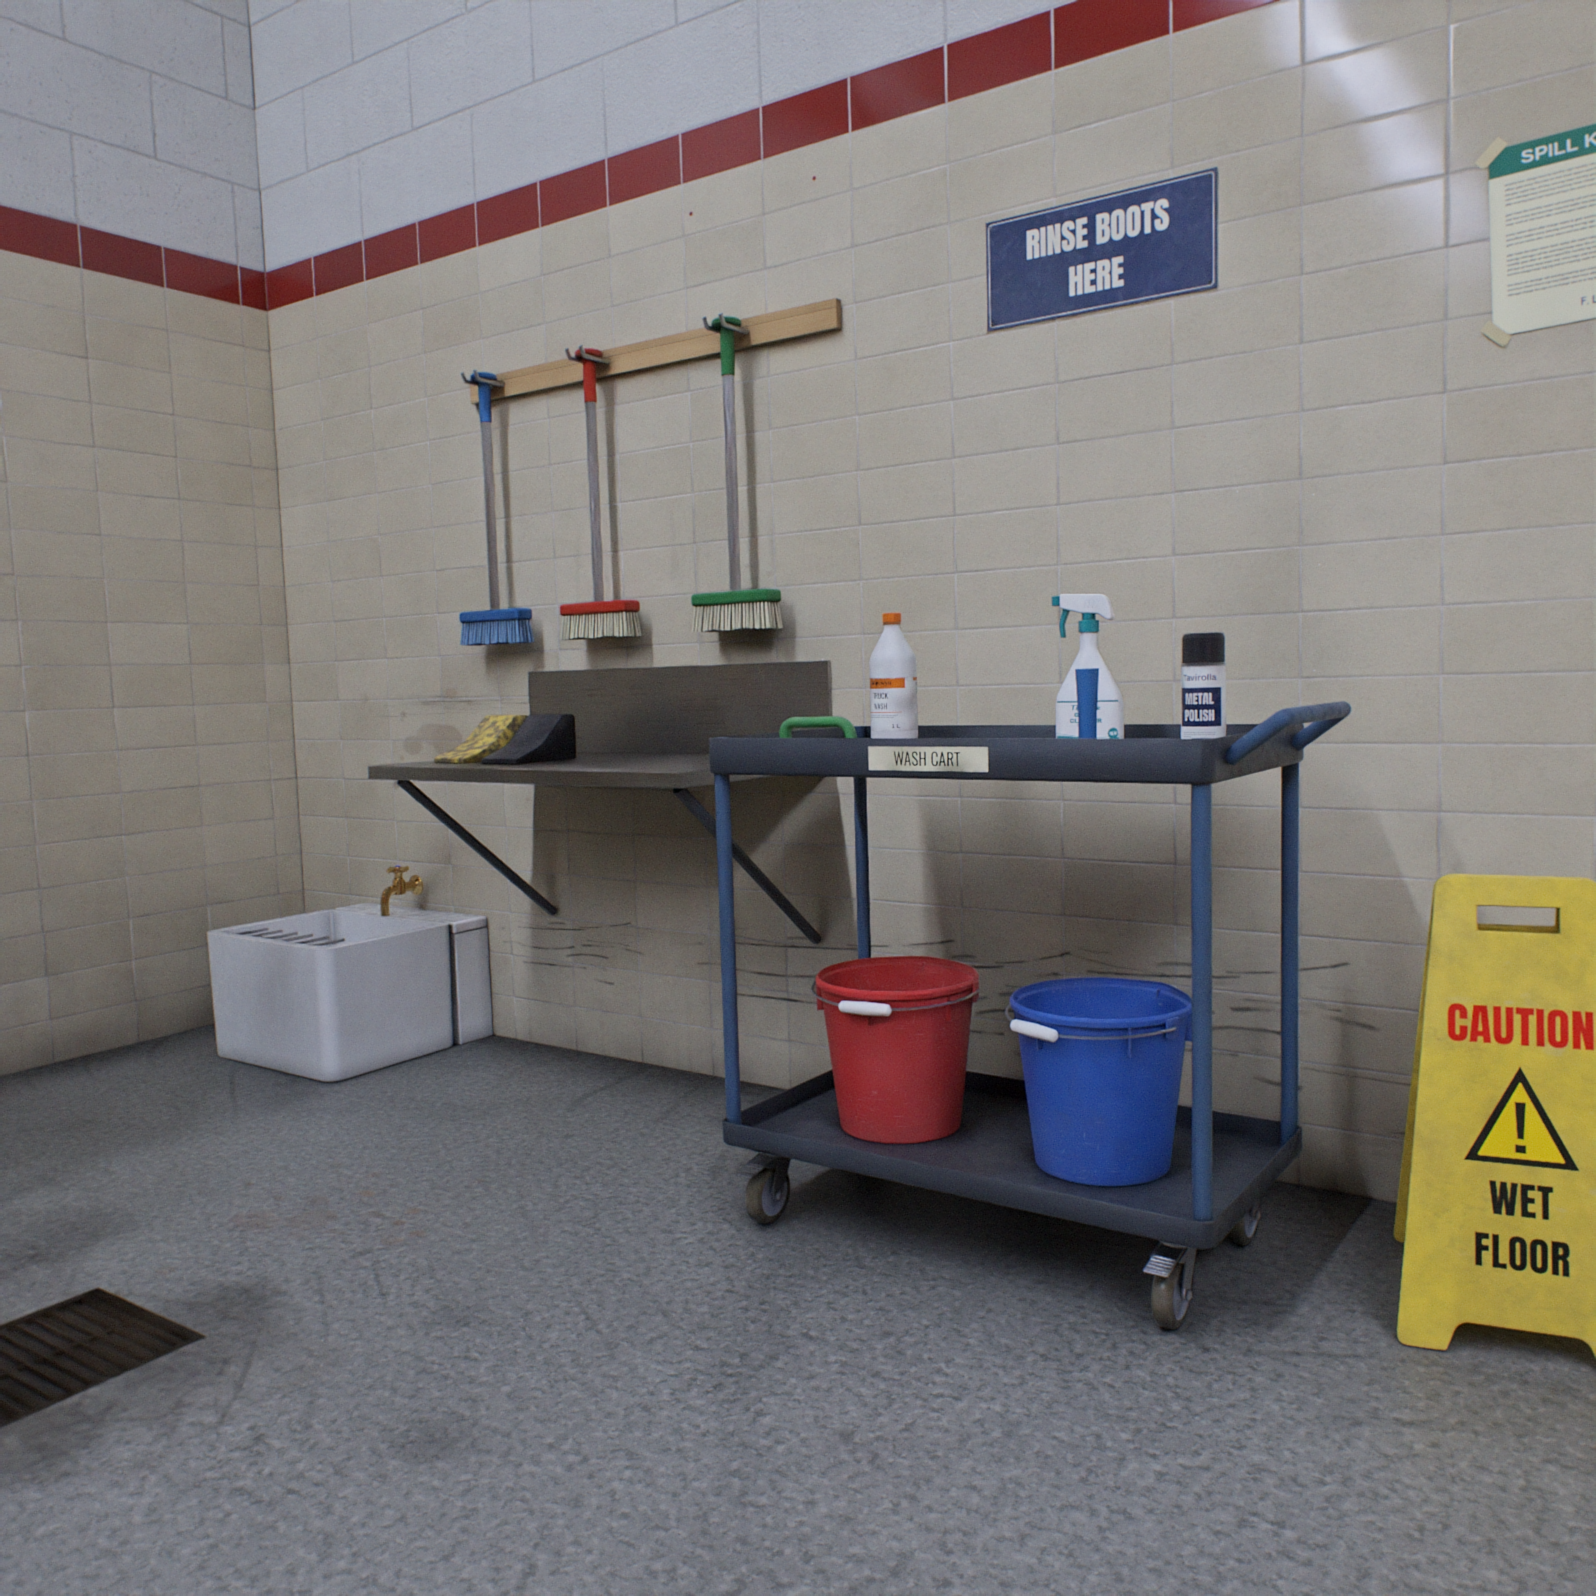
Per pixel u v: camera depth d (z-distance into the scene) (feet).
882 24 8.586
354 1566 4.592
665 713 10.091
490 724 9.972
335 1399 5.681
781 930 9.695
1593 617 6.638
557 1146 8.729
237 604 12.327
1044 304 8.118
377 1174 8.316
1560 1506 4.727
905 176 8.592
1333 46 7.081
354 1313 6.463
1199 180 7.529
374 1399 5.672
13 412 10.695
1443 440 6.953
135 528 11.529
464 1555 4.633
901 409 8.759
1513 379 6.742
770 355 9.308
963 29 8.271
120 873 11.503
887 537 8.899
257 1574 4.565
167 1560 4.653
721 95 9.351
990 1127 7.492
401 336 11.463
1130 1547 4.573
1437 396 6.949
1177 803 7.935
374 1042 10.562
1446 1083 5.977
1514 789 6.905
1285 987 6.939
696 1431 5.359
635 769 8.334
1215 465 7.628
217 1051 11.119
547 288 10.447
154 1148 8.916
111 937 11.452
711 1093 9.759
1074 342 8.041
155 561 11.681
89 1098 10.079
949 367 8.529
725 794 7.208
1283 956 6.935
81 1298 6.715
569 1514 4.846
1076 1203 6.180
